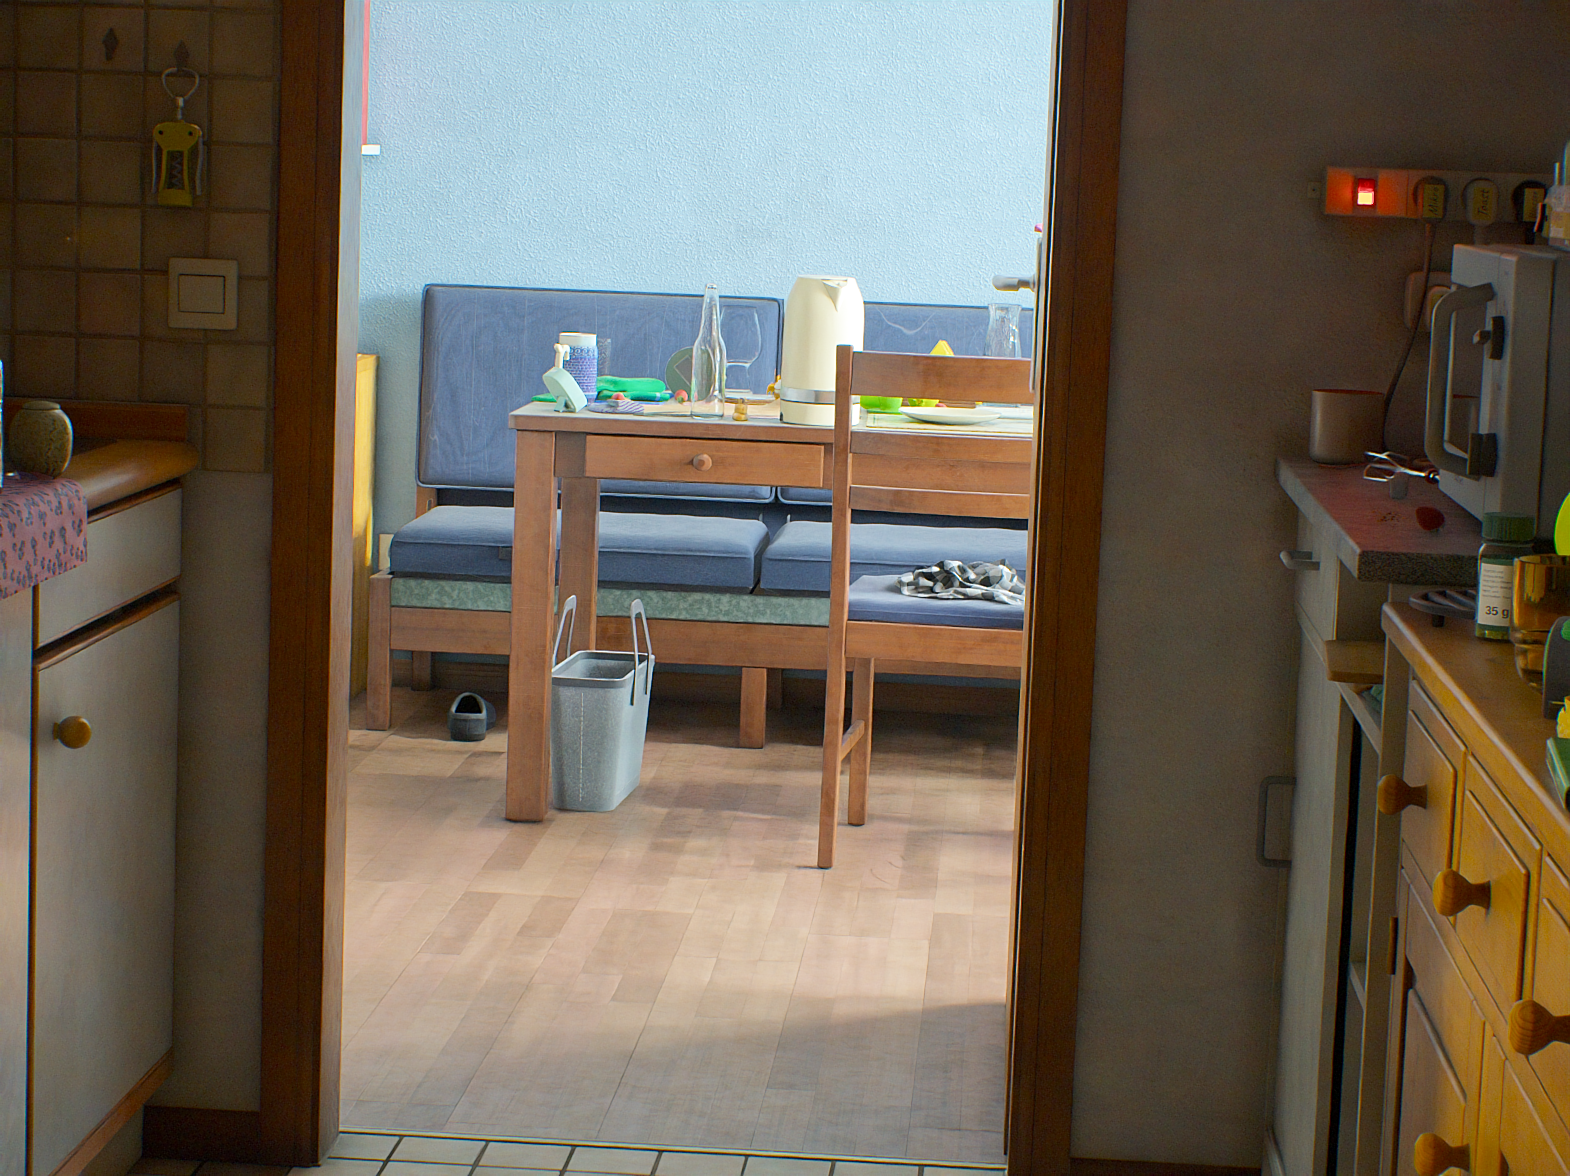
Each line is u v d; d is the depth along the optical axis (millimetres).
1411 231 3990
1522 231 3982
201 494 4121
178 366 4098
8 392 4116
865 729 6429
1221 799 4083
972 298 7717
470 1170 4212
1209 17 3976
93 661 3739
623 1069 4694
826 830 6052
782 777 6933
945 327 7612
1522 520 2744
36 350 4108
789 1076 4692
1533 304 3005
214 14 4046
